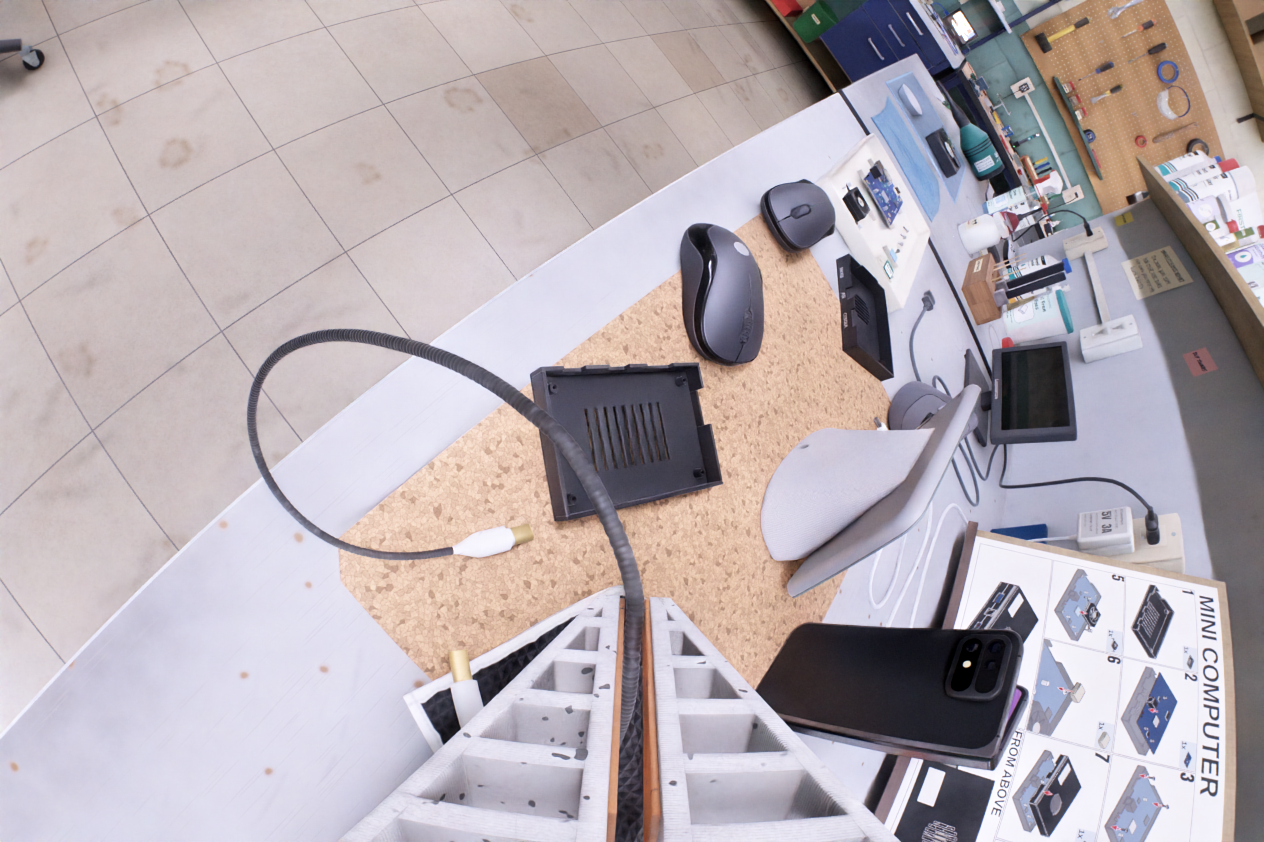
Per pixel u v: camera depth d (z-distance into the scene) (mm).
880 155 614
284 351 138
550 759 56
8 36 517
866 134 658
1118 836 232
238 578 165
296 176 922
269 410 829
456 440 232
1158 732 274
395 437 215
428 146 1120
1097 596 398
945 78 2229
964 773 334
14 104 542
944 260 714
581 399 266
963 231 813
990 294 705
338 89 1002
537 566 238
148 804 119
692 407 310
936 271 672
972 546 495
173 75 766
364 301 974
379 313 988
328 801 161
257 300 845
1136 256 848
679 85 1766
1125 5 1411
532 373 251
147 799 120
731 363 325
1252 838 171
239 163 849
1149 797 240
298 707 166
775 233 401
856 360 447
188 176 782
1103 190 2036
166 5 752
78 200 638
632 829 192
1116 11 1457
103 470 630
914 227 645
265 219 873
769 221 399
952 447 266
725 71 2001
